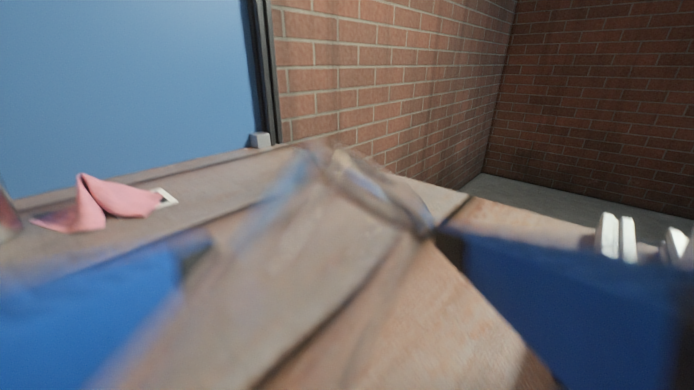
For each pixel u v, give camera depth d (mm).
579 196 2352
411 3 1225
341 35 976
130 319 61
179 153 647
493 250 72
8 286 53
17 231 374
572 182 2387
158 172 594
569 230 394
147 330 66
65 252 344
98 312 53
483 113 2388
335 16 934
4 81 434
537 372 213
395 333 243
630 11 1894
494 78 2356
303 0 830
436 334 242
